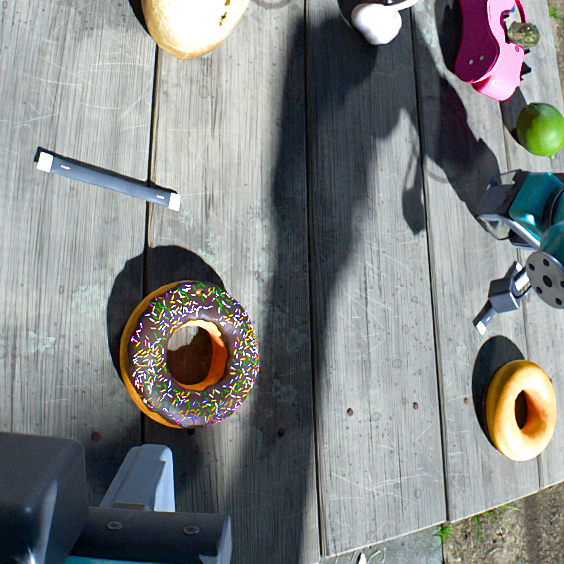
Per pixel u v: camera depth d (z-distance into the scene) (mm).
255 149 586
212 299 479
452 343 675
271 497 488
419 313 658
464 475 628
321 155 635
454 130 782
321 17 690
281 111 618
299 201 601
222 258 530
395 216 676
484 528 1625
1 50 457
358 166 663
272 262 561
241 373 474
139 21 544
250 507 473
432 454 611
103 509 143
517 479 676
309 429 532
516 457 654
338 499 527
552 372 772
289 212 590
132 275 475
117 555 126
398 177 696
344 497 531
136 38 537
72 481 128
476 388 678
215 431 477
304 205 603
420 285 670
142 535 134
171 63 553
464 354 682
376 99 709
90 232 463
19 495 110
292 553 481
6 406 385
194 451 461
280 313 551
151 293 466
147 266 488
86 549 125
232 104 583
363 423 570
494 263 759
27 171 445
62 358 421
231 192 556
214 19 523
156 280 486
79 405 417
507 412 654
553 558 1762
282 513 489
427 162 733
